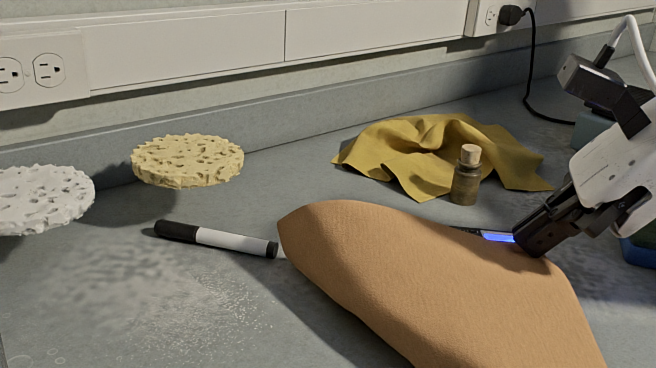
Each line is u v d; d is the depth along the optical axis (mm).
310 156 853
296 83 884
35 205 521
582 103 1166
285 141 886
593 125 880
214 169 608
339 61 924
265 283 571
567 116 1088
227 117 800
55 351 474
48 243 611
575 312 484
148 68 689
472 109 1092
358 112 968
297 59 829
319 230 541
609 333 536
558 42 1312
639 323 552
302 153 861
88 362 465
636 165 456
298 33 813
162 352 479
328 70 916
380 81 974
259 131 846
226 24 735
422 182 784
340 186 771
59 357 468
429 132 871
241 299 547
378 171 814
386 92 994
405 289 481
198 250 616
